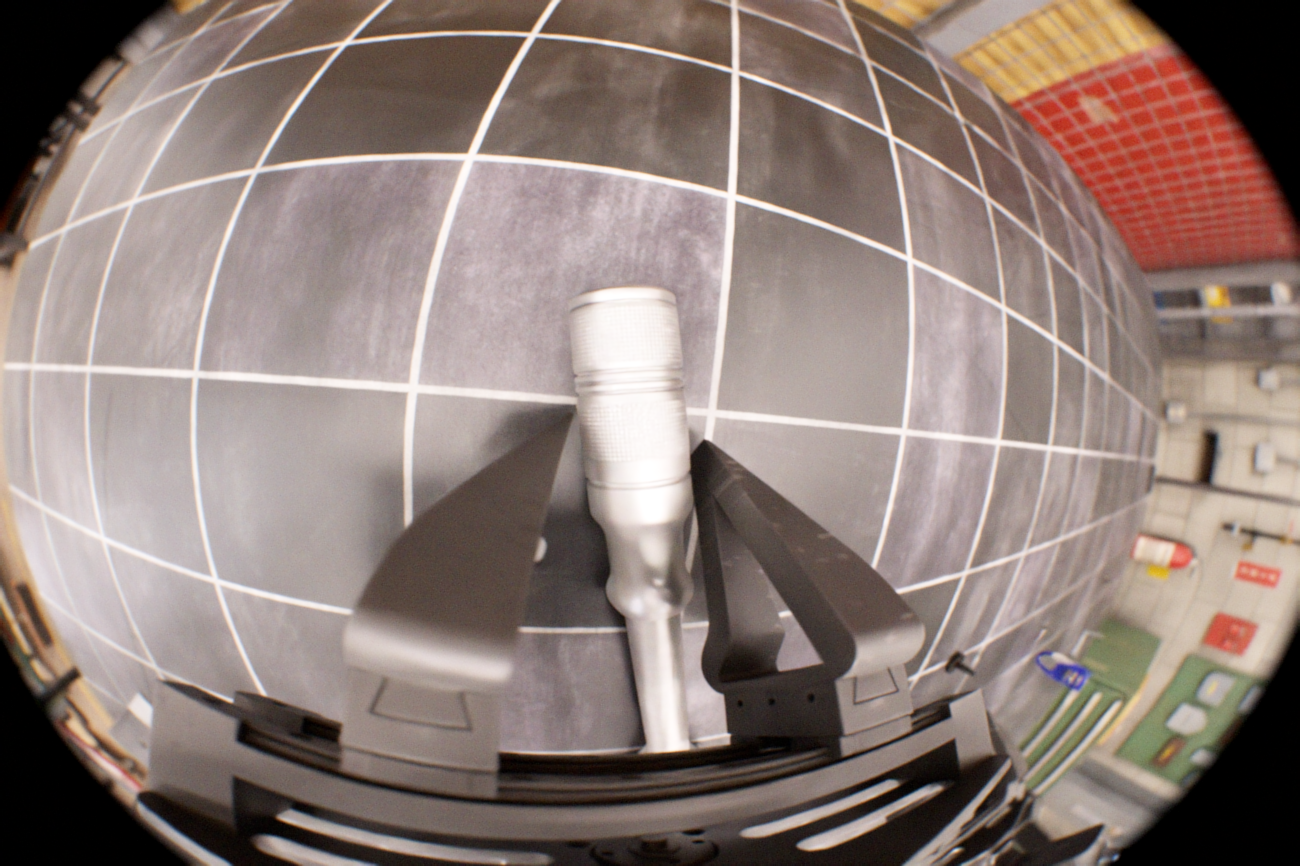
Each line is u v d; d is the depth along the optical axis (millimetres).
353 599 100
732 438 126
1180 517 736
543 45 95
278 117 72
